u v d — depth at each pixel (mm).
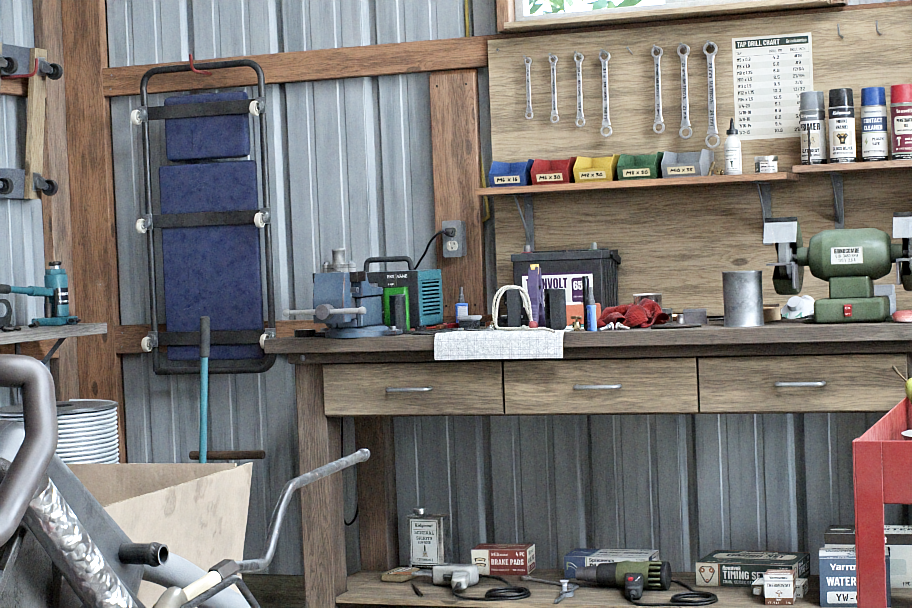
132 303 5591
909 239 4253
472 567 4836
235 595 1245
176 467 2347
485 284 5172
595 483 5098
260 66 5360
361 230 5312
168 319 5434
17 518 867
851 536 4597
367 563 5151
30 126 5348
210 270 5377
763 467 4932
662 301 4951
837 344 4243
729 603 4465
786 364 4306
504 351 4474
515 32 5084
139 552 1065
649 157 4938
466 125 5144
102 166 5562
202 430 4750
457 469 5241
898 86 4570
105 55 5568
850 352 4234
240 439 5482
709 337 4309
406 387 4648
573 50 5007
